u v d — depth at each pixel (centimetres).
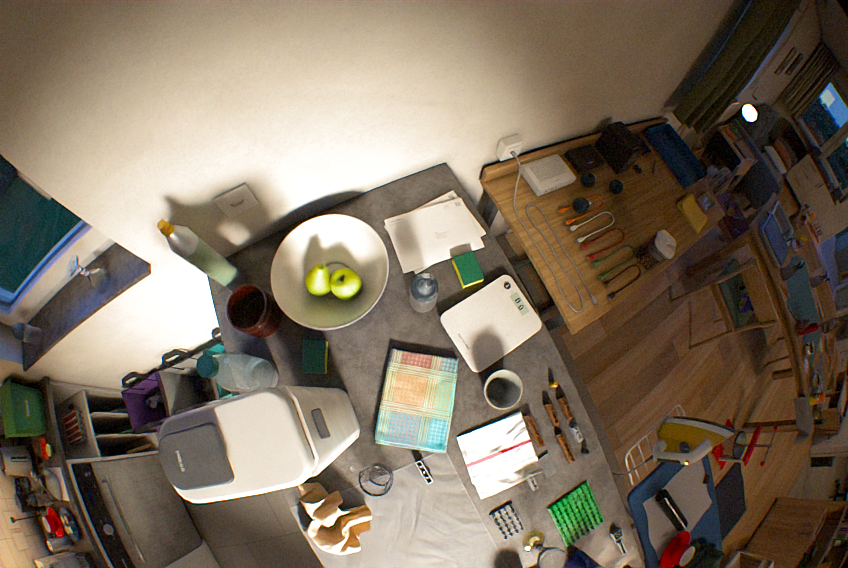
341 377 76.4
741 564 86.3
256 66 42.0
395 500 67.0
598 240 103.1
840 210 130.2
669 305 173.2
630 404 155.0
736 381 153.1
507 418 72.3
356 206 90.6
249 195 69.0
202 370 49.8
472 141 91.2
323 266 73.8
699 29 58.4
